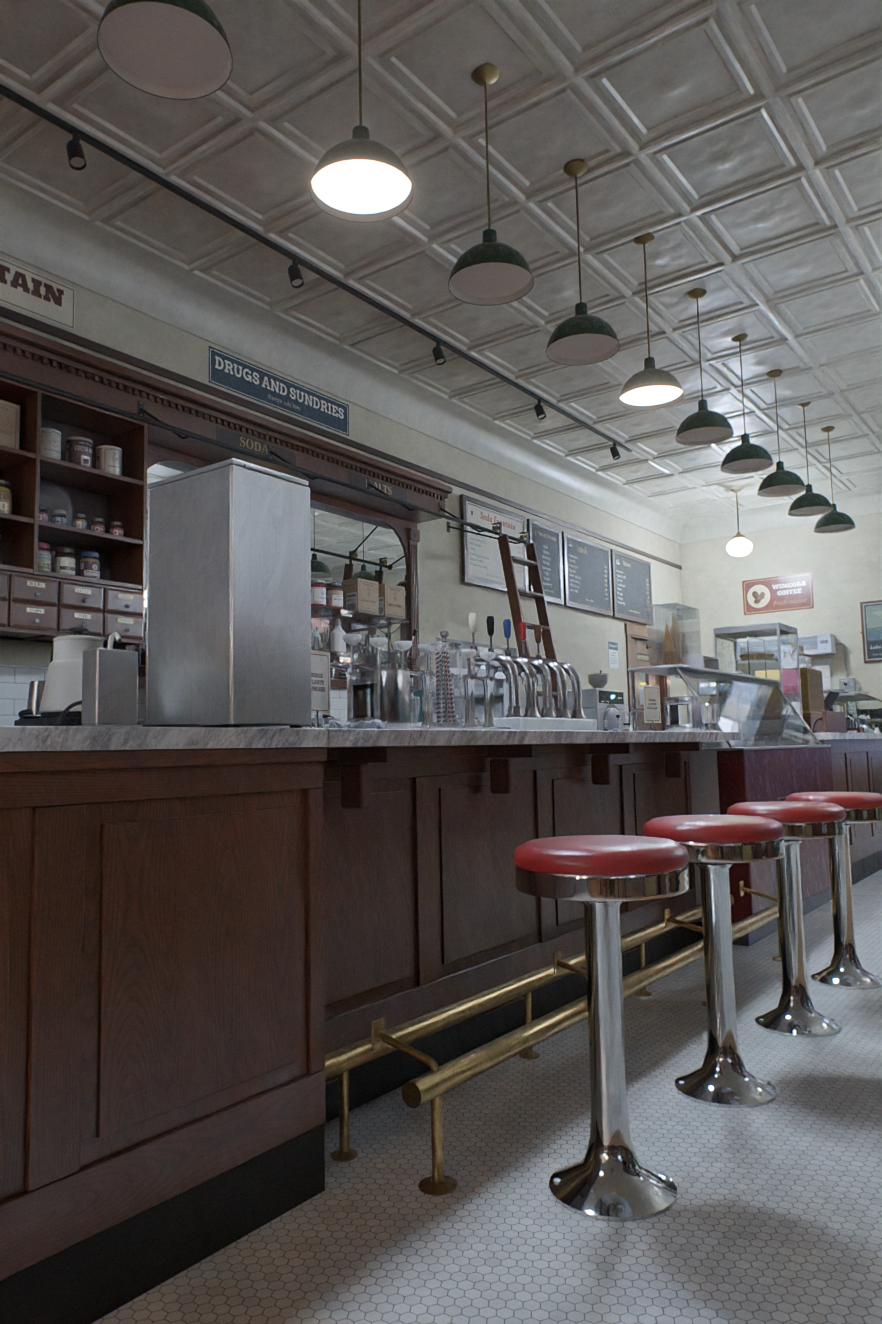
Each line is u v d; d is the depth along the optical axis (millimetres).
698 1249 1593
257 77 3730
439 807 2628
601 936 1829
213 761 1671
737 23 3493
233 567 1779
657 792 3836
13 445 4264
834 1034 2740
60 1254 1387
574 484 9183
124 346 5060
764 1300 1443
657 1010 3032
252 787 1756
